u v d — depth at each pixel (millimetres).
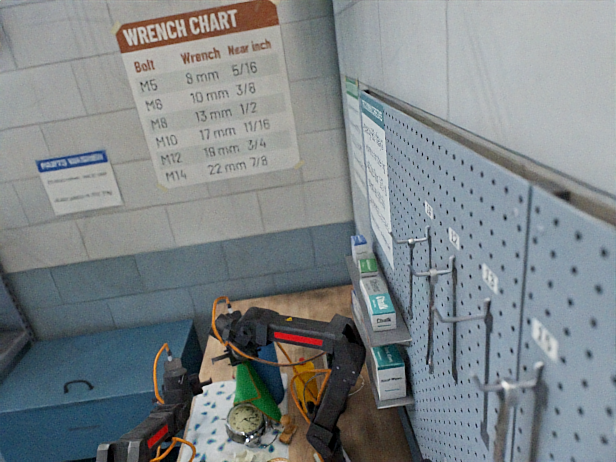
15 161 1780
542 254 337
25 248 1935
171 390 1100
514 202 370
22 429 1671
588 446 313
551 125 345
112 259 1965
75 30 1595
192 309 2079
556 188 336
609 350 274
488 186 417
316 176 1833
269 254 1973
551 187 339
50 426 1668
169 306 2070
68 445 1709
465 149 461
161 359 1769
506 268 404
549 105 344
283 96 1701
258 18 1591
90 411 1642
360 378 1457
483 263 456
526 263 370
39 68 1643
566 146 330
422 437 943
